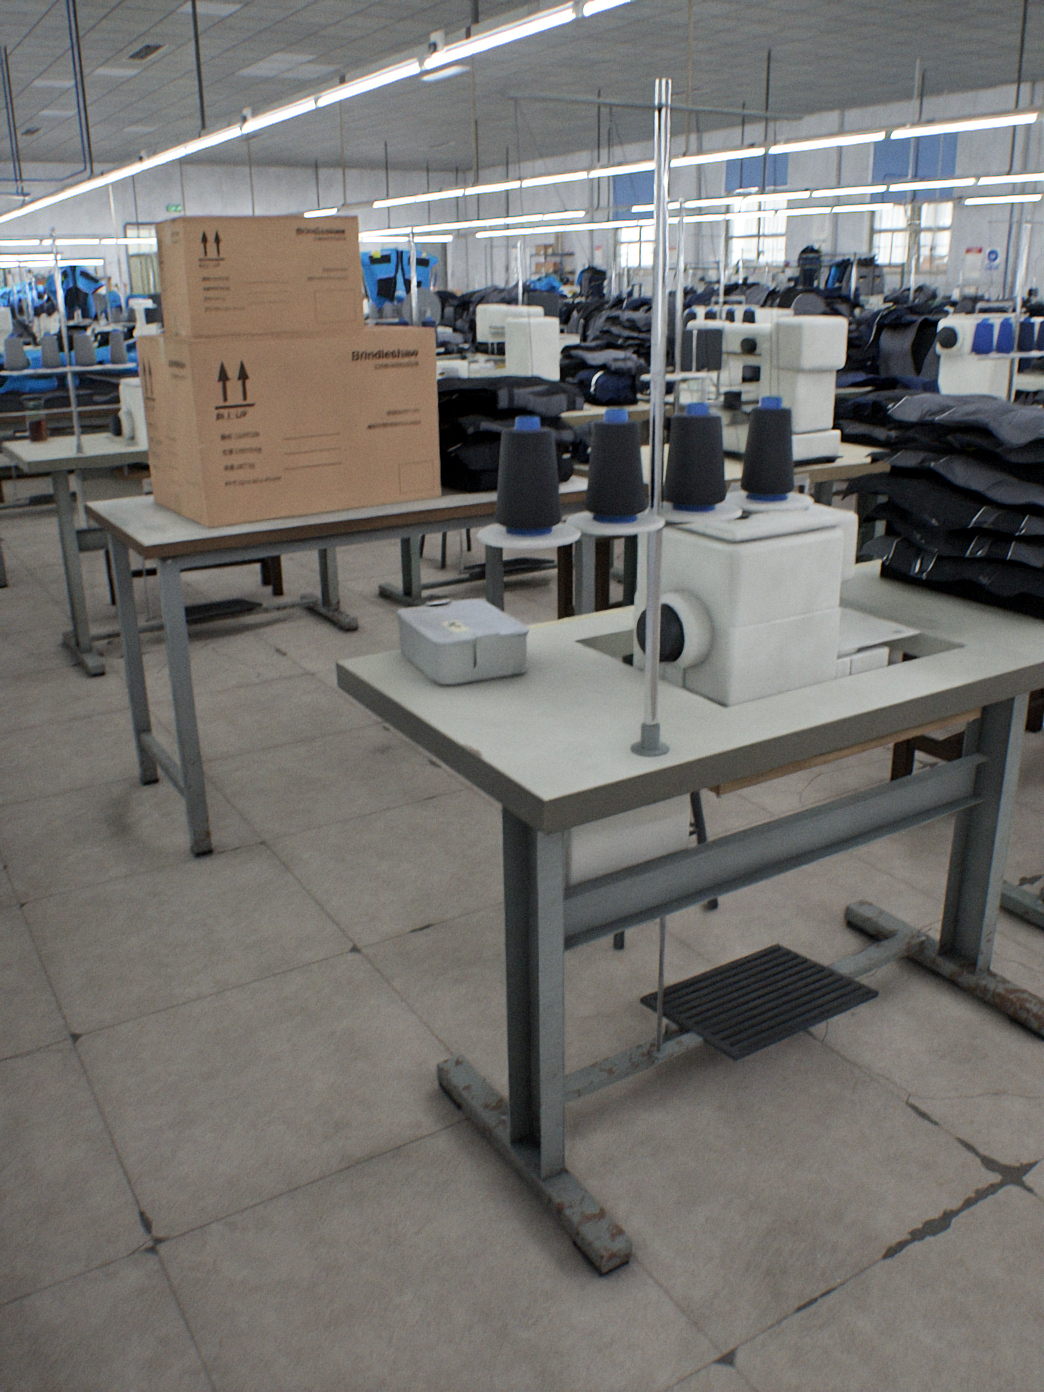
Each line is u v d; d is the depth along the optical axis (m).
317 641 4.279
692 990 1.997
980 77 16.555
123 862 2.668
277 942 2.338
